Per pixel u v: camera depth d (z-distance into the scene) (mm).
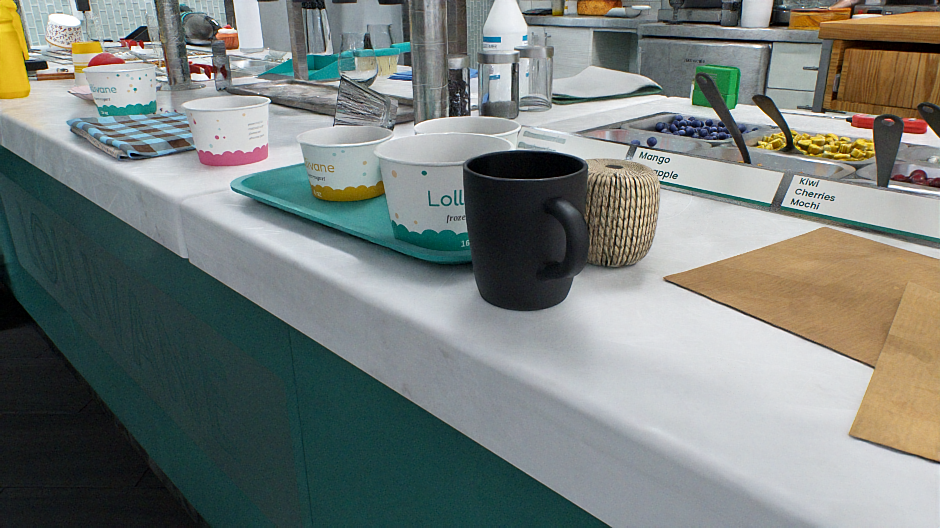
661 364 420
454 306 499
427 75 924
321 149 703
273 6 3329
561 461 409
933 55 1460
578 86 1391
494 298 491
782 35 2580
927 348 428
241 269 677
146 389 1495
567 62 3709
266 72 1725
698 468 339
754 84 2671
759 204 689
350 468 874
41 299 2106
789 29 2566
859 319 464
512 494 641
